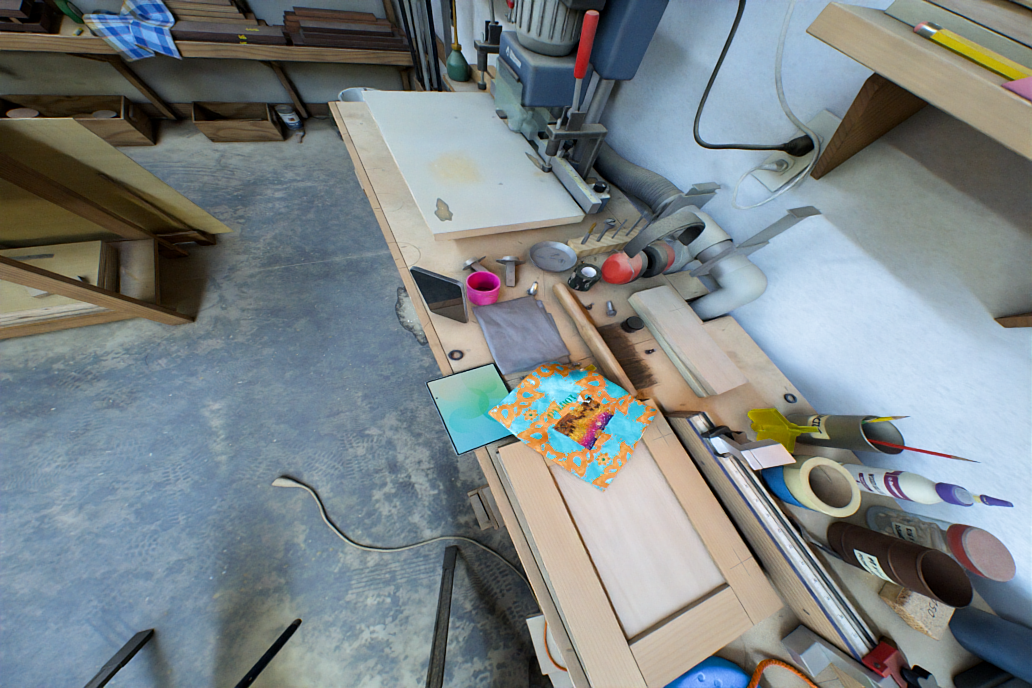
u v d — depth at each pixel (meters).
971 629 0.381
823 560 0.411
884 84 0.265
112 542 0.893
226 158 1.679
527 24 0.411
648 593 0.337
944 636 0.391
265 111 1.813
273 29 1.393
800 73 0.397
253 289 1.340
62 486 0.933
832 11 0.220
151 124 1.681
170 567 0.889
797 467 0.412
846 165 0.393
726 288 0.516
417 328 1.378
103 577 0.857
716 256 0.496
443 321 0.489
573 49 0.477
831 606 0.328
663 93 0.575
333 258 1.485
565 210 0.560
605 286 0.582
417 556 0.994
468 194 0.537
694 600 0.341
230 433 1.071
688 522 0.378
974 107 0.185
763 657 0.350
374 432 1.148
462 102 0.678
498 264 0.564
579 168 0.581
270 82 1.743
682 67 0.525
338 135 1.870
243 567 0.914
